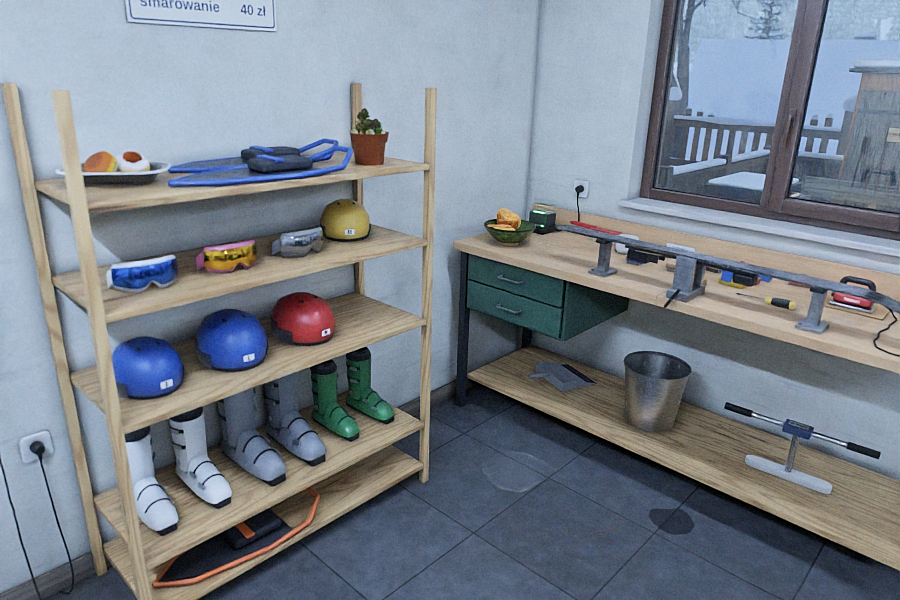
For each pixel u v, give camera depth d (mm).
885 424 2553
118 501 2106
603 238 2563
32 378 1908
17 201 1767
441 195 3019
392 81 2633
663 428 2825
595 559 2335
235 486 2200
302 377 2674
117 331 2060
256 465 2208
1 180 1727
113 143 1912
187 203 2126
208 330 2006
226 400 2211
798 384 2752
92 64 1818
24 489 1969
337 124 2487
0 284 1786
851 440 2654
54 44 1739
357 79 2503
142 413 1762
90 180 1704
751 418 2929
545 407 3010
